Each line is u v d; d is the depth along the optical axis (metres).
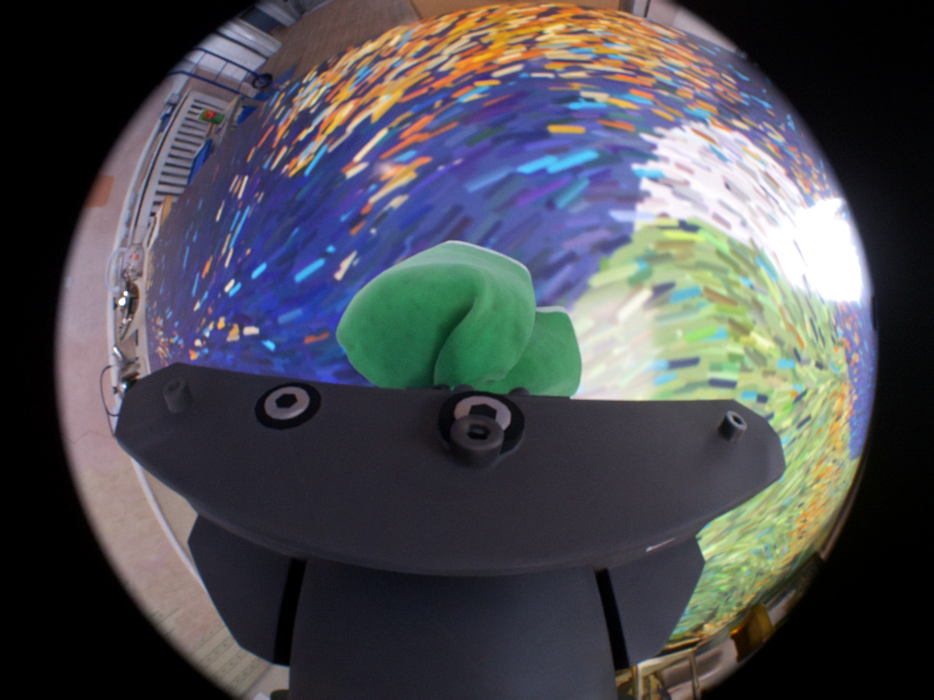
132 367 0.473
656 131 0.139
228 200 0.238
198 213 0.260
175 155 0.591
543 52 0.142
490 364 0.100
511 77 0.156
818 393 0.117
